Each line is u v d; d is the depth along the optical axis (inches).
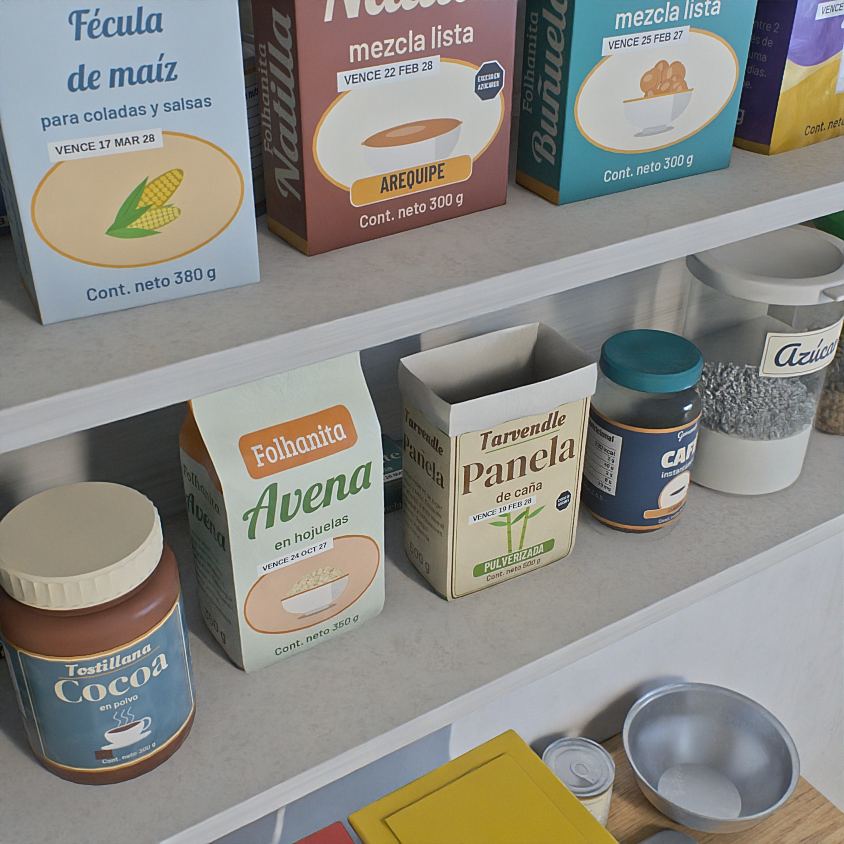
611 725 48.73
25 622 19.75
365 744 22.95
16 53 15.47
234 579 22.87
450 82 20.10
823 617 55.37
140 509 20.84
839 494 30.57
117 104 16.45
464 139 20.90
